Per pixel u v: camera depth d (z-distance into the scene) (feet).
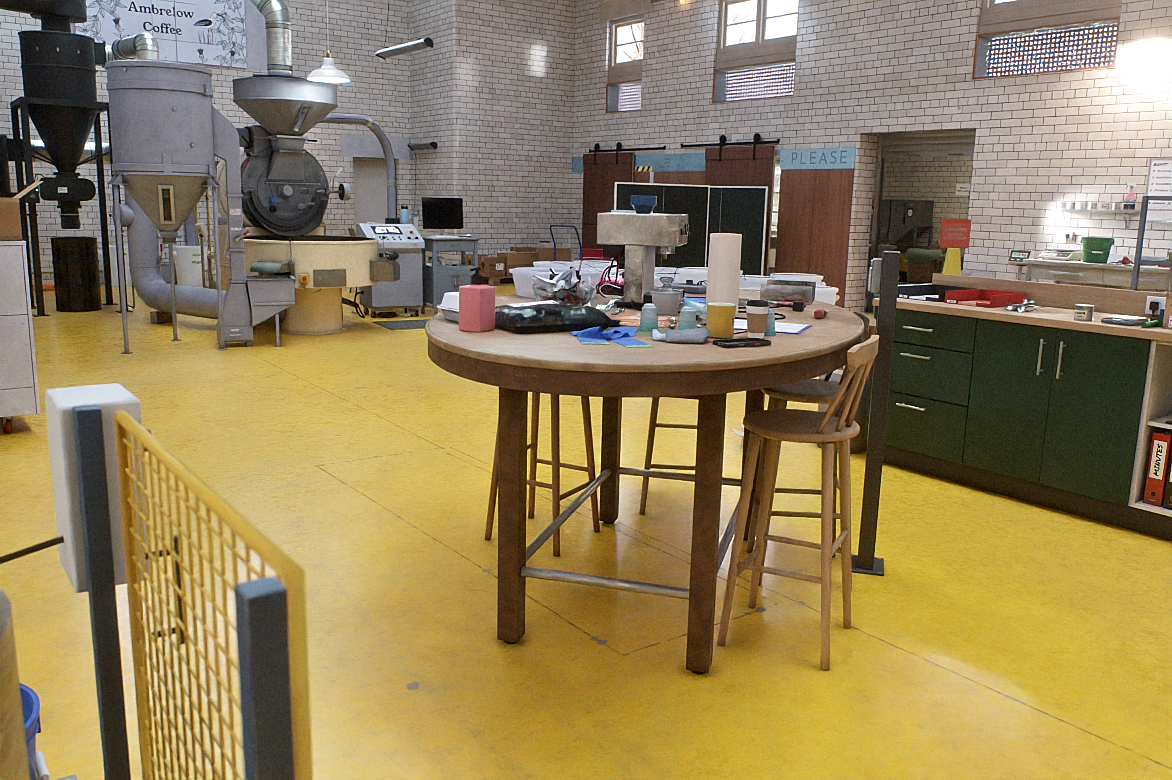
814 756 7.898
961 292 16.334
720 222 43.646
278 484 14.956
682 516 13.895
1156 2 29.755
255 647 2.191
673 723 8.356
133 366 24.675
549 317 8.915
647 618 10.460
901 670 9.405
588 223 54.213
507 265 50.041
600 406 21.200
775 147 42.902
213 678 8.929
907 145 39.230
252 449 16.959
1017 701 8.850
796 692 8.936
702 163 46.703
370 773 7.520
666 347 8.213
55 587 10.871
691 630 9.138
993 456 15.122
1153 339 12.965
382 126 53.505
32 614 10.163
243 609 2.183
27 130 32.817
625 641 9.900
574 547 12.552
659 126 48.990
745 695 8.862
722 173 45.364
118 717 4.248
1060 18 32.360
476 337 8.537
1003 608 10.924
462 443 17.727
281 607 2.213
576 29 53.783
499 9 50.833
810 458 17.250
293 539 12.590
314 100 30.855
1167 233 30.176
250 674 2.197
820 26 40.254
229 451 16.791
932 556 12.518
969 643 10.022
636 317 10.154
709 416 8.711
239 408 20.157
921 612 10.770
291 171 32.526
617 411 13.109
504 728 8.213
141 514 3.844
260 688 2.215
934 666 9.501
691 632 9.142
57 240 34.796
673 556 12.315
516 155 52.990
